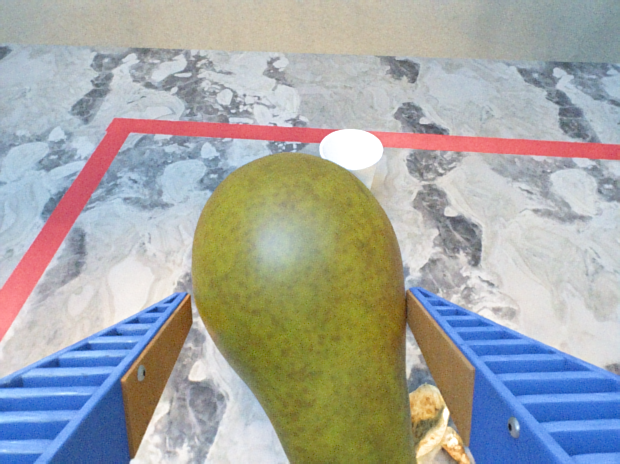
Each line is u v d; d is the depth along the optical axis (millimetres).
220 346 133
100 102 735
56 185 606
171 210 572
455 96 729
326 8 898
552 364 98
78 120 703
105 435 84
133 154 646
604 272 499
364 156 552
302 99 731
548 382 89
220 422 400
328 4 892
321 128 679
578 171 607
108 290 494
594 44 905
